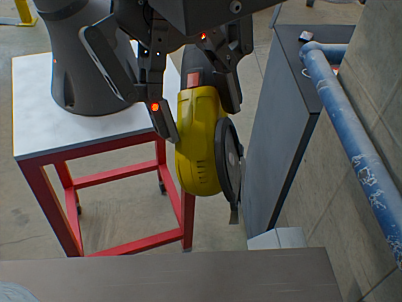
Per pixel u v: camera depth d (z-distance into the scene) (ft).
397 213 1.174
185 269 1.501
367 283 1.604
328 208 1.992
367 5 1.562
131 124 2.656
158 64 0.820
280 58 3.117
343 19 9.377
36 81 2.952
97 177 4.614
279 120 3.179
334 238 1.925
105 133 2.580
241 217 5.095
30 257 4.543
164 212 5.091
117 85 0.807
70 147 2.511
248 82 7.297
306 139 2.673
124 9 0.770
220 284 1.464
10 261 1.489
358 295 1.685
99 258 1.516
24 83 2.927
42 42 7.950
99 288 1.430
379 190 1.248
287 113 2.957
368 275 1.595
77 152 2.579
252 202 4.320
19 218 4.916
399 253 1.116
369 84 1.558
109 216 5.005
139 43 0.856
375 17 1.503
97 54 0.768
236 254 1.558
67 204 4.315
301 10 9.617
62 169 4.225
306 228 2.327
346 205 1.785
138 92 0.851
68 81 2.602
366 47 1.576
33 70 3.053
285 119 3.012
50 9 2.198
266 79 3.584
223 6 0.563
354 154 1.386
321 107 2.486
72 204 4.318
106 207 5.103
